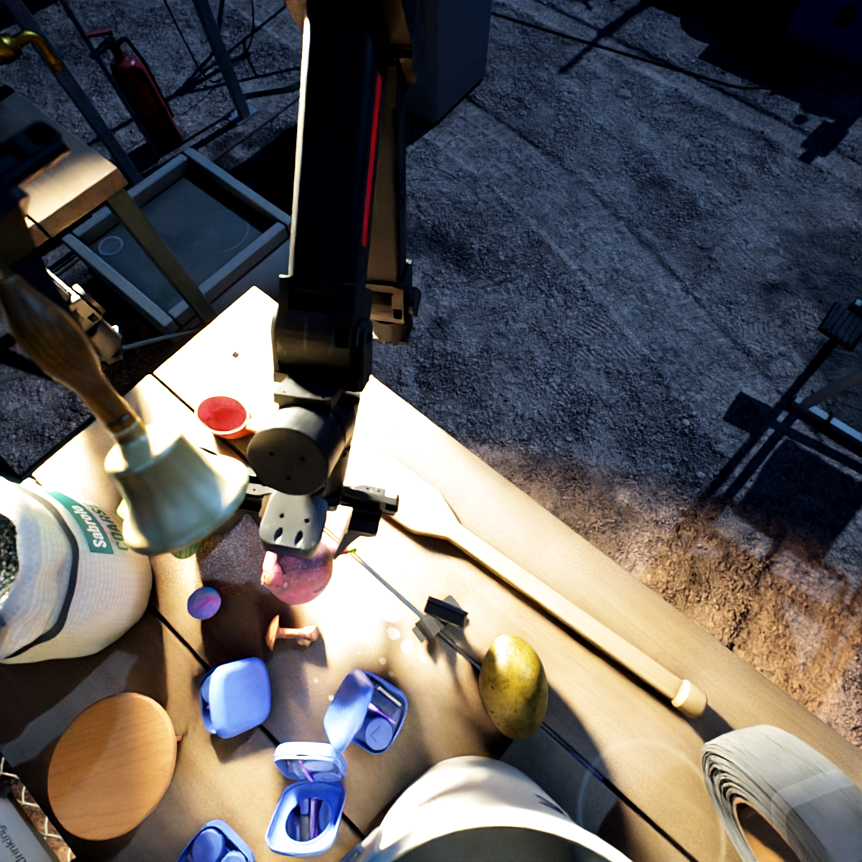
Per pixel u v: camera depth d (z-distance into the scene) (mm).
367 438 648
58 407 1439
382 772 509
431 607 488
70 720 530
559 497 1319
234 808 499
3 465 1134
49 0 2194
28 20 1244
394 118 423
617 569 581
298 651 553
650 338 1499
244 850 476
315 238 351
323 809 480
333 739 462
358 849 298
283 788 505
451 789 386
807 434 1376
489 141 1825
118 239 1416
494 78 1958
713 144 1805
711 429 1386
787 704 527
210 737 522
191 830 492
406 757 513
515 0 2149
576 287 1575
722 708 526
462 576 581
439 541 596
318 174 342
